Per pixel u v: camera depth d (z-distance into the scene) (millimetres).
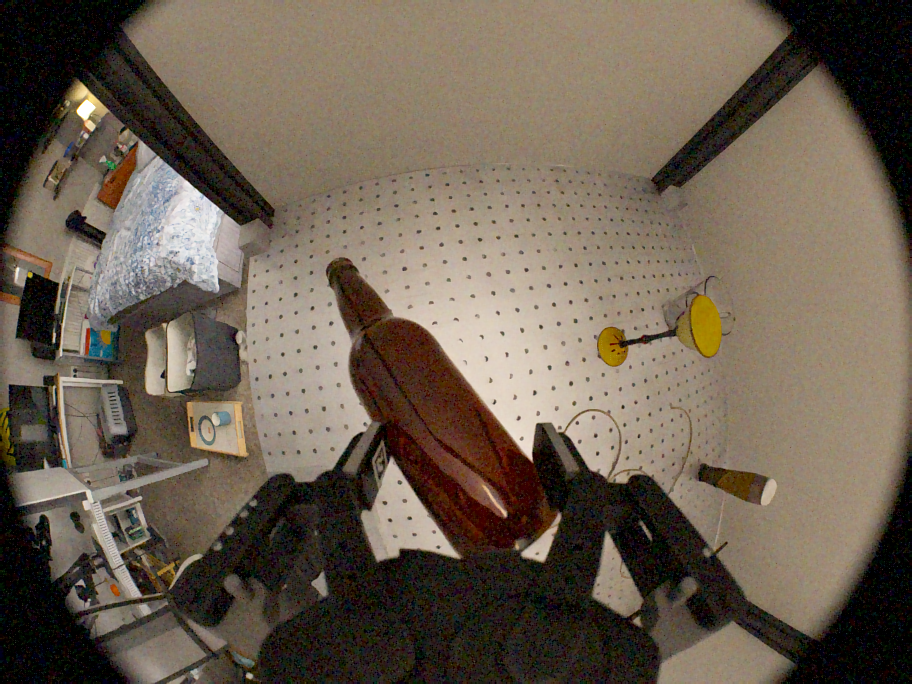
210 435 1027
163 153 93
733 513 245
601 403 290
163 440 1010
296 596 113
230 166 183
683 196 307
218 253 917
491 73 169
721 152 190
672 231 333
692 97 138
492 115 231
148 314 902
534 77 173
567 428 281
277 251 293
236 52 64
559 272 307
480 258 304
